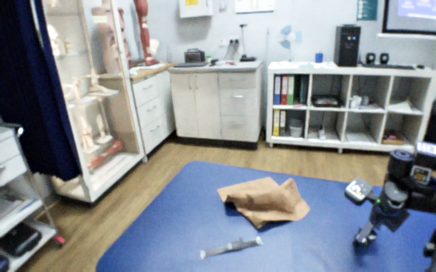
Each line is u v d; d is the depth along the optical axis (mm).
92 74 2065
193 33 2764
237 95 2359
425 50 2083
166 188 948
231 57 2736
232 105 2417
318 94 2594
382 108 2150
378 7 2091
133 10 2795
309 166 2217
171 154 2626
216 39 2709
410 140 2201
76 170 1490
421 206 373
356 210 748
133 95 2211
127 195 2002
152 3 2770
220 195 873
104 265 629
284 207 763
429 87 1873
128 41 2761
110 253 666
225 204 833
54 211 1841
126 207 1861
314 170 2150
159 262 632
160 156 2601
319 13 2285
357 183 528
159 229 746
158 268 614
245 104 2370
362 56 2308
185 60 2734
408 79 2238
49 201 1883
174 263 626
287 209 762
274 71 2255
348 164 2190
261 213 750
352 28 1921
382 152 2328
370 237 592
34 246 1317
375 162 2175
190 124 2662
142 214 818
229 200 810
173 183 973
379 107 2179
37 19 1143
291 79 2290
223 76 2328
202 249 664
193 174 1023
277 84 2350
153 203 868
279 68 2231
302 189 876
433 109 2060
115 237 1576
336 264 577
